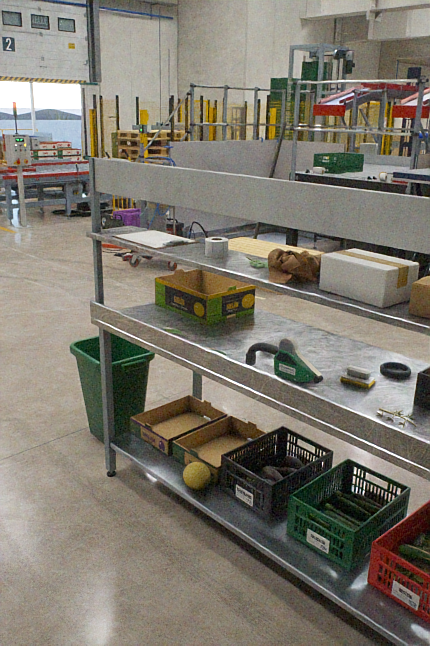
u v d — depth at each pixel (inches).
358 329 207.33
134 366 122.87
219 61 714.49
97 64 682.46
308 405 75.52
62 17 645.25
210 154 342.05
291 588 93.47
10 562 97.55
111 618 87.19
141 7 710.59
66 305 226.29
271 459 111.88
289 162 372.39
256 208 75.98
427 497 116.53
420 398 78.15
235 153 355.19
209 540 103.69
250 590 92.93
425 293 62.94
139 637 84.12
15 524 106.56
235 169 358.54
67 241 335.70
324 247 333.79
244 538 93.65
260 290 250.45
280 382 78.25
